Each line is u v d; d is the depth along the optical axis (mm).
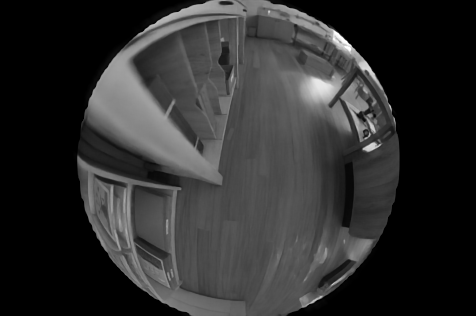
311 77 1053
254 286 459
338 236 539
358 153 747
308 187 678
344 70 1605
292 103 874
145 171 673
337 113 879
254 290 440
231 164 726
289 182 691
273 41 1551
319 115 849
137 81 57
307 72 1090
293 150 750
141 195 511
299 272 476
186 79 231
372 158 361
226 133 785
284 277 474
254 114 829
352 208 508
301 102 884
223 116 650
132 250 178
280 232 602
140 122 82
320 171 706
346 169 683
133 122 72
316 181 687
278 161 729
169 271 372
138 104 71
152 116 99
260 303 351
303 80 1006
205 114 400
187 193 675
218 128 627
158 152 123
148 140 101
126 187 251
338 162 723
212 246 578
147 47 86
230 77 615
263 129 793
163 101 220
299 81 991
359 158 512
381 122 722
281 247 568
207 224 622
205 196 672
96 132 186
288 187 682
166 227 487
